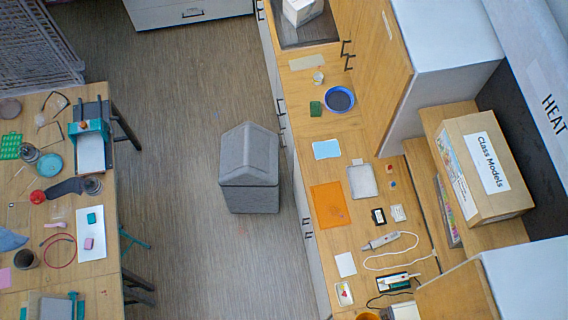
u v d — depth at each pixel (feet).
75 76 12.306
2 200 8.833
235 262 11.331
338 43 10.146
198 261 11.342
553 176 4.708
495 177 5.162
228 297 11.025
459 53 5.262
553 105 4.321
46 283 8.258
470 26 5.401
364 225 8.634
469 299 4.720
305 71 9.882
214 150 12.439
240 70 13.370
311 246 9.628
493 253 4.420
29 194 8.877
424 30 5.381
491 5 5.028
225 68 13.397
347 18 7.443
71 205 8.793
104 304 8.122
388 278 7.845
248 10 13.610
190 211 11.813
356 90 7.685
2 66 11.389
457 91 5.754
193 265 11.307
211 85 13.187
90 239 8.476
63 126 9.413
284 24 10.355
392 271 8.320
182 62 13.476
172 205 11.873
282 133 11.603
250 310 10.914
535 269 4.364
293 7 9.822
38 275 8.310
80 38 13.799
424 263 8.371
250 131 9.566
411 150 6.756
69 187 8.915
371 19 6.245
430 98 5.787
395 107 5.922
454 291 5.071
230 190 10.189
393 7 5.550
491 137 5.343
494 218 5.135
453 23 5.417
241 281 11.162
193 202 11.901
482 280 4.395
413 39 5.335
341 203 8.780
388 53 5.816
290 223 11.690
